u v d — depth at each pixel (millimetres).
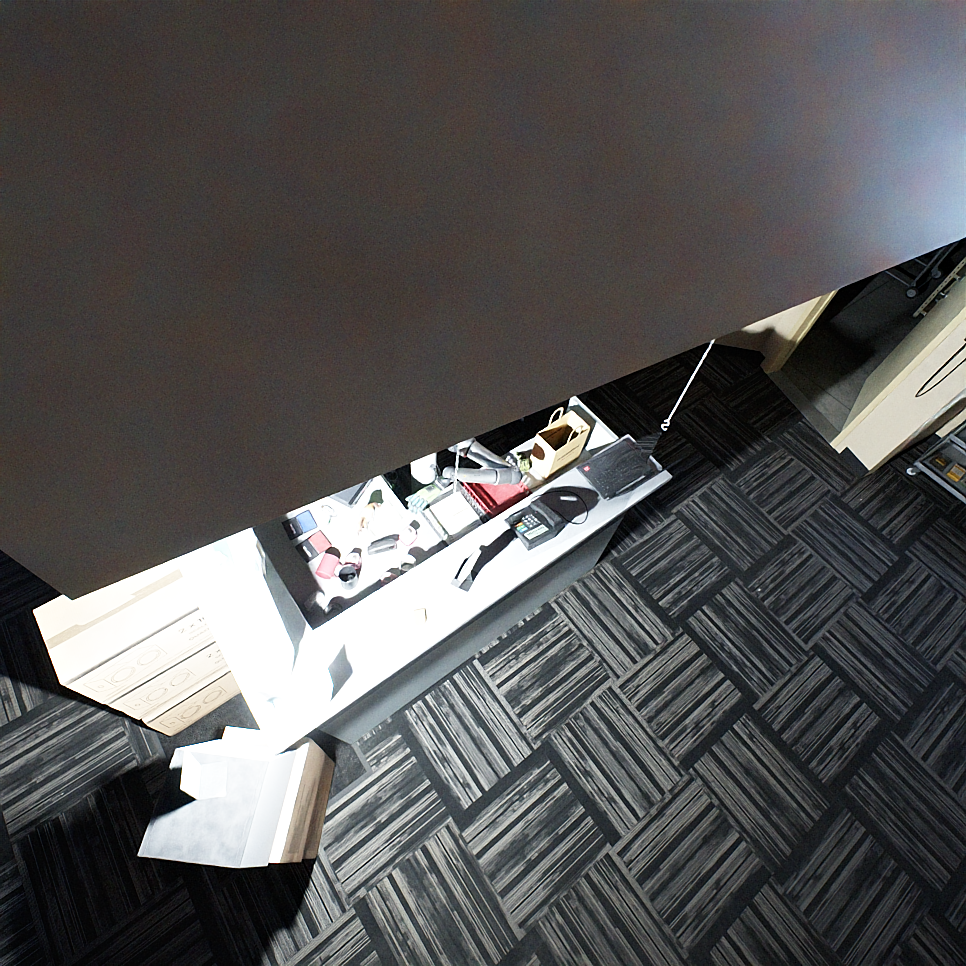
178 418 656
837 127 869
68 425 591
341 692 2181
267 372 671
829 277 1278
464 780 3148
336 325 669
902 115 933
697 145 745
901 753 3416
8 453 581
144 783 3017
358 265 621
